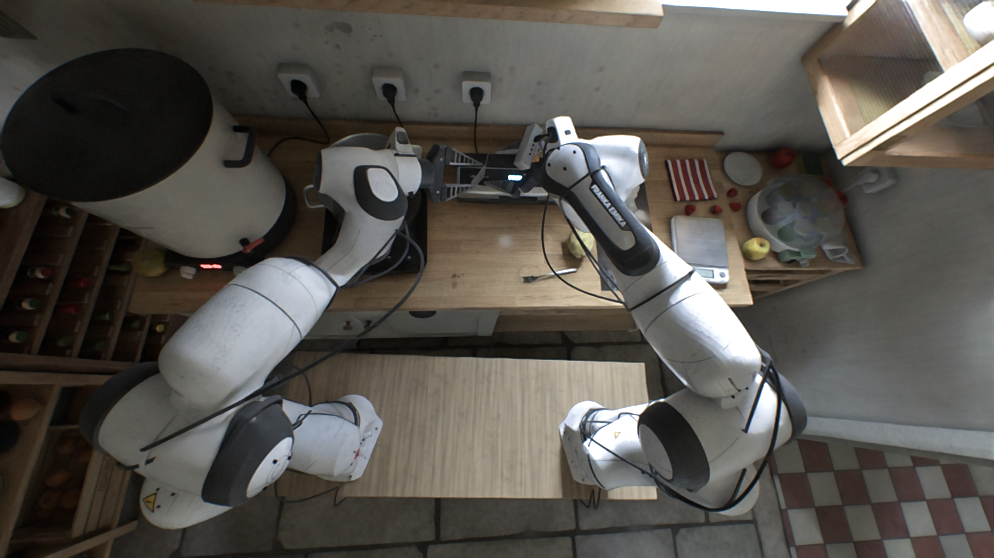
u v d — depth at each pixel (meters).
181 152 0.676
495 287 1.068
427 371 1.097
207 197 0.763
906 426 1.110
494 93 1.060
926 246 1.073
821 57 0.928
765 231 1.183
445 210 1.134
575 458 1.045
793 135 1.283
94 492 1.371
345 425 0.717
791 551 1.695
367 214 0.587
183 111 0.695
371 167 0.612
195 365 0.365
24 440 1.173
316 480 0.985
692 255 1.120
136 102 0.678
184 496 0.429
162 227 0.764
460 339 1.880
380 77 0.954
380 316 1.250
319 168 0.595
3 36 0.786
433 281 1.059
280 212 0.985
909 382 1.115
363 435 0.964
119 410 0.384
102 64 0.709
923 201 1.080
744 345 0.417
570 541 1.637
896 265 1.149
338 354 1.091
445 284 1.059
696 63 0.981
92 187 0.638
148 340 1.635
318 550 1.554
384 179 0.611
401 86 0.982
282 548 1.546
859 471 1.833
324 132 1.170
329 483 0.985
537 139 0.691
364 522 1.597
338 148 0.619
